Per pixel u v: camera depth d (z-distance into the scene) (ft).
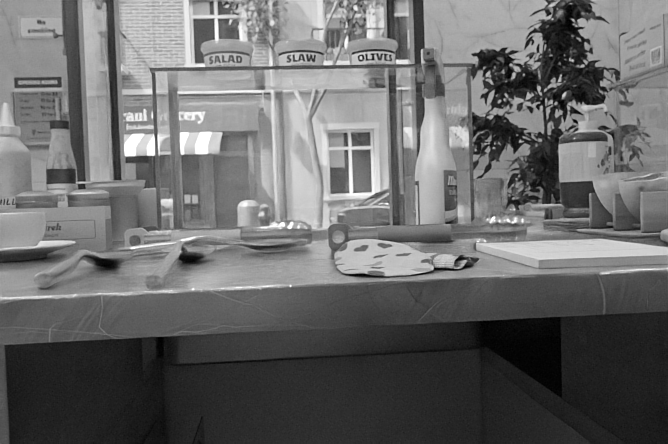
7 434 1.592
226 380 3.722
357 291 1.619
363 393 3.796
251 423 3.742
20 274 2.087
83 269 2.187
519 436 3.266
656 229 2.802
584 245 2.182
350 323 1.619
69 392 2.056
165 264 1.742
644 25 4.311
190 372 3.702
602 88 8.536
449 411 3.846
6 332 1.545
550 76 9.674
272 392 3.748
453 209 2.955
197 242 2.835
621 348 2.257
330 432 3.785
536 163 8.183
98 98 9.216
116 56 10.044
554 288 1.665
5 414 1.590
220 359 3.342
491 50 8.728
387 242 2.140
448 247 2.618
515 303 1.656
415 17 8.315
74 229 3.100
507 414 3.430
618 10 10.474
